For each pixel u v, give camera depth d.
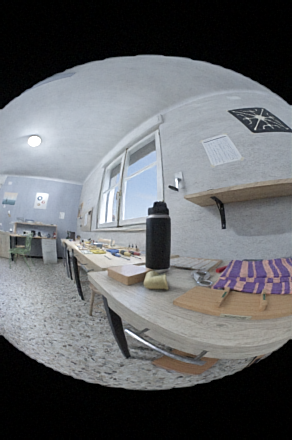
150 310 0.139
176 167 0.784
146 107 0.840
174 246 0.744
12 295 0.383
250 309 0.074
